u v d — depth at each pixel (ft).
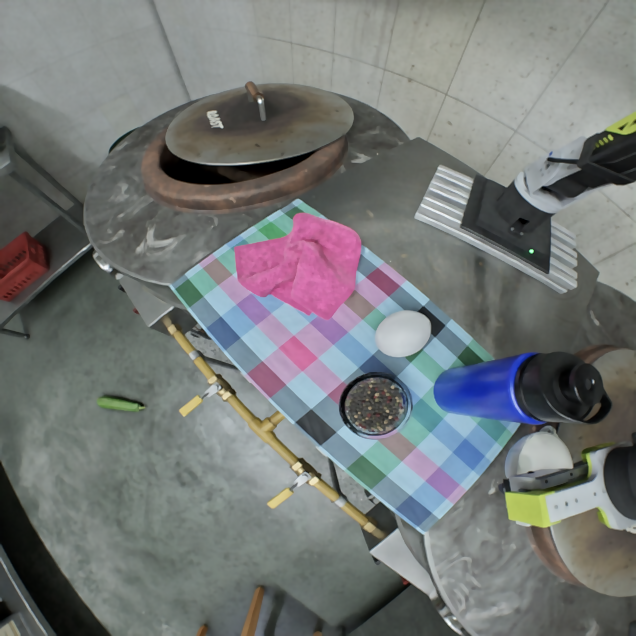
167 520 3.043
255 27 1.973
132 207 1.452
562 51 0.833
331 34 1.631
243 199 1.374
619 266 1.432
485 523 0.884
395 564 1.292
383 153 1.645
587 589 0.712
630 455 0.337
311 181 1.472
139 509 3.064
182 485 3.275
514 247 1.209
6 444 3.171
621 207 1.182
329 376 1.108
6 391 3.527
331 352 1.144
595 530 0.713
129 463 3.324
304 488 3.363
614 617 0.638
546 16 0.753
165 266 1.295
